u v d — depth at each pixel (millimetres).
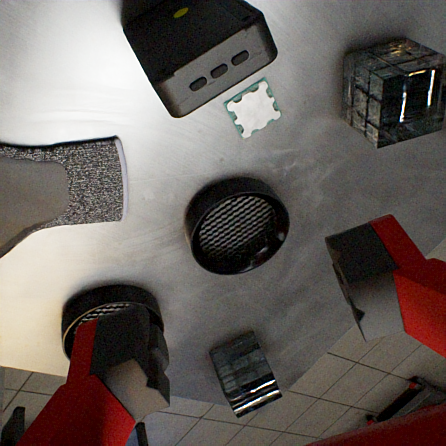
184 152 406
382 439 57
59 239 418
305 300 577
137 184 410
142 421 2200
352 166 474
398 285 88
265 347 608
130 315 102
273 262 521
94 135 372
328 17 376
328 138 445
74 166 372
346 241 97
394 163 489
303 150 444
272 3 356
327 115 429
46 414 89
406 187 516
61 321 474
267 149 431
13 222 384
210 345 571
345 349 2383
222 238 456
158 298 498
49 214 390
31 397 1872
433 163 507
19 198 374
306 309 588
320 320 611
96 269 451
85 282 456
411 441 56
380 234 95
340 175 476
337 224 517
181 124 390
